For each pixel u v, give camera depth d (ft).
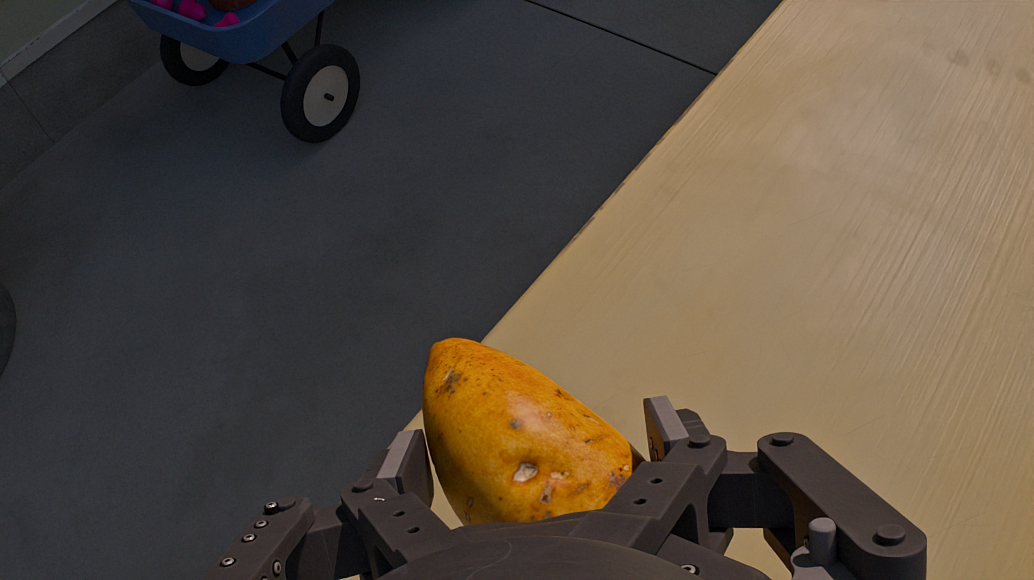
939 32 1.363
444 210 4.458
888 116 1.244
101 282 4.403
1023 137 1.193
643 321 1.059
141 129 5.193
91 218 4.730
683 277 1.095
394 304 4.109
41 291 4.413
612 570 0.279
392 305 4.106
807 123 1.249
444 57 5.276
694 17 5.297
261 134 5.008
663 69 4.999
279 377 3.910
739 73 1.333
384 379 3.850
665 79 4.940
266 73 4.881
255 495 3.541
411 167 4.685
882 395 0.959
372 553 0.501
